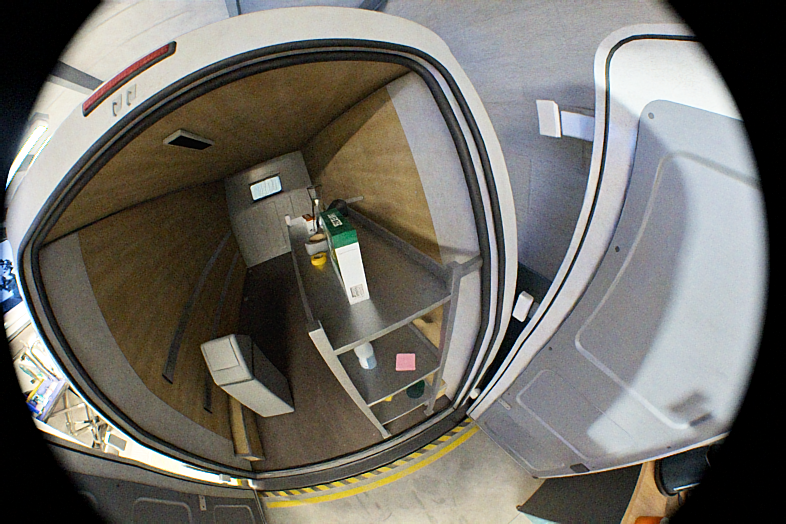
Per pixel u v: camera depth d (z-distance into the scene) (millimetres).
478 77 498
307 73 331
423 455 861
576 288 337
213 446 473
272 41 150
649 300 116
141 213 505
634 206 131
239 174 2670
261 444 854
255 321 2175
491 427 815
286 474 663
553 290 413
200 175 1107
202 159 701
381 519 404
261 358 1174
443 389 1200
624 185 144
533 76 303
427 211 775
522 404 565
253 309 2380
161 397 338
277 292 2680
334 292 595
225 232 2589
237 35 100
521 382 564
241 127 575
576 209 426
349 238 457
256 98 366
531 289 723
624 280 189
